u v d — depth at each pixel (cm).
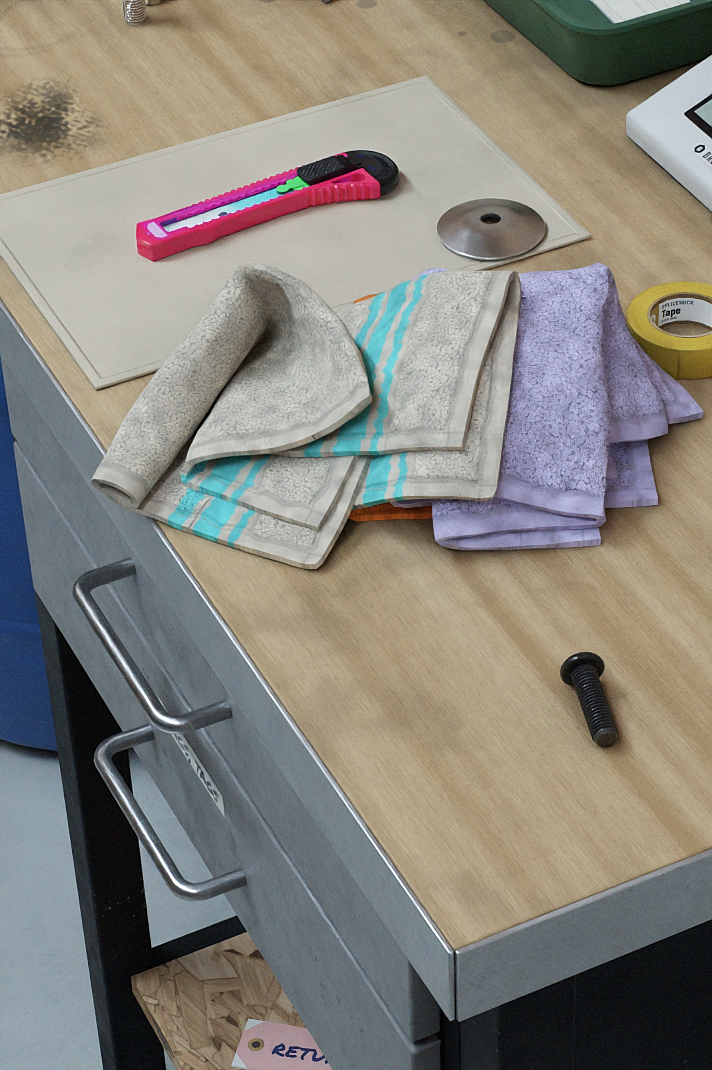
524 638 126.1
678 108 156.3
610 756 120.0
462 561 130.5
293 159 158.2
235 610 128.3
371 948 129.9
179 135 161.1
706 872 115.9
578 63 162.5
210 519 132.6
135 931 199.9
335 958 136.2
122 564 148.4
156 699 140.2
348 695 123.5
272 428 133.7
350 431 132.9
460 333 133.3
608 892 113.8
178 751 152.5
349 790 118.9
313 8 172.3
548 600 128.1
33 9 173.3
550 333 134.8
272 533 131.6
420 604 128.2
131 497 132.7
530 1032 122.6
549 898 113.7
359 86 164.7
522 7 165.9
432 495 129.6
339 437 133.0
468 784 118.9
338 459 132.7
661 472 135.2
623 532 131.7
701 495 133.7
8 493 227.9
